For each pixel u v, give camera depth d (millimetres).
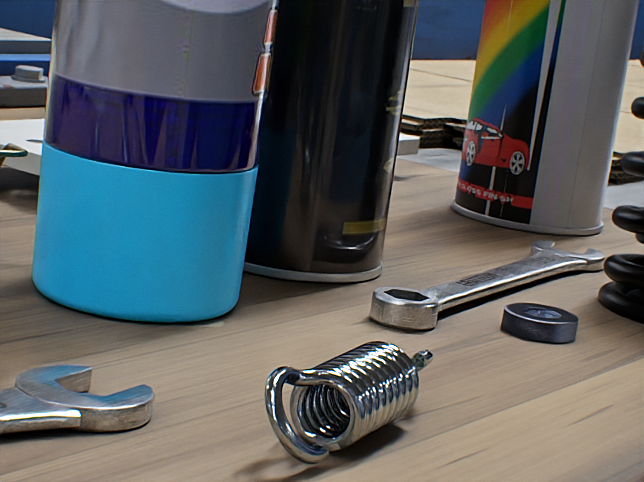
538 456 391
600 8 665
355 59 523
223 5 442
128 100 443
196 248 457
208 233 459
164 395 398
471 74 1361
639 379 473
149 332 451
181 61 441
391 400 380
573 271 614
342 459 370
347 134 528
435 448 386
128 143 445
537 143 674
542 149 674
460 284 536
